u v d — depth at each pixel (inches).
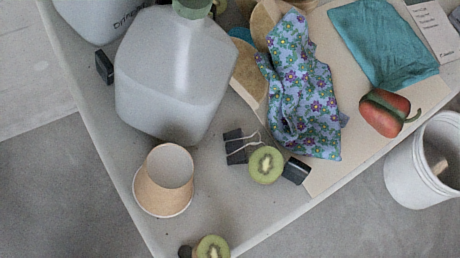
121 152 23.71
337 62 31.95
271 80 27.40
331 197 54.83
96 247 42.98
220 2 30.85
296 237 50.24
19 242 40.32
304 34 29.40
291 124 26.99
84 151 49.64
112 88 25.99
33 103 44.84
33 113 46.45
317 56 31.79
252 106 27.65
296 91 28.00
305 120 28.16
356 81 31.35
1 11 31.64
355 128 28.88
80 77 25.76
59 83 45.02
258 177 23.93
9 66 37.40
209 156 25.13
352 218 53.59
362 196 55.96
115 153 23.56
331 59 31.97
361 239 51.95
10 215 41.82
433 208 57.17
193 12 18.62
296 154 26.60
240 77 27.50
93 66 26.49
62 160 48.03
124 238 44.65
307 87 29.52
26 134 48.41
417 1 38.73
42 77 42.16
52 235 42.16
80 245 42.53
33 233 41.53
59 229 42.87
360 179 57.53
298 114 28.28
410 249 52.40
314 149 26.31
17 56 37.09
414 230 54.35
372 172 58.66
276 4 29.98
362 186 56.92
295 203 24.66
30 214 42.75
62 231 42.84
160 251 20.89
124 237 44.72
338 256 49.81
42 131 49.37
